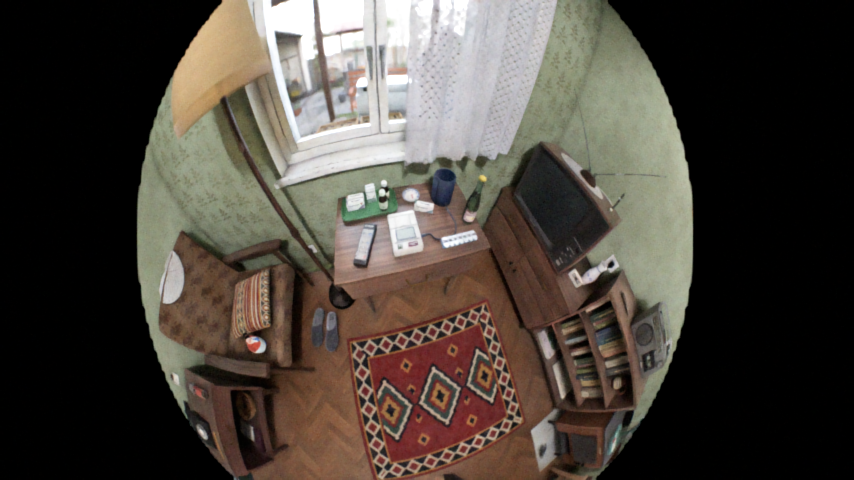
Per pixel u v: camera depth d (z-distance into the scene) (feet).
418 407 2.729
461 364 3.268
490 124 2.076
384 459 1.989
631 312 1.215
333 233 3.462
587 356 1.973
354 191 2.832
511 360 3.263
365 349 3.359
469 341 3.562
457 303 4.100
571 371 2.164
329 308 3.802
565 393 2.317
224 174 1.558
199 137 0.929
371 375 3.053
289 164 2.310
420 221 2.427
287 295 2.670
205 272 1.653
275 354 1.937
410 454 2.100
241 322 1.825
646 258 1.148
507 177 3.590
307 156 2.349
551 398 2.535
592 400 1.464
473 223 2.466
